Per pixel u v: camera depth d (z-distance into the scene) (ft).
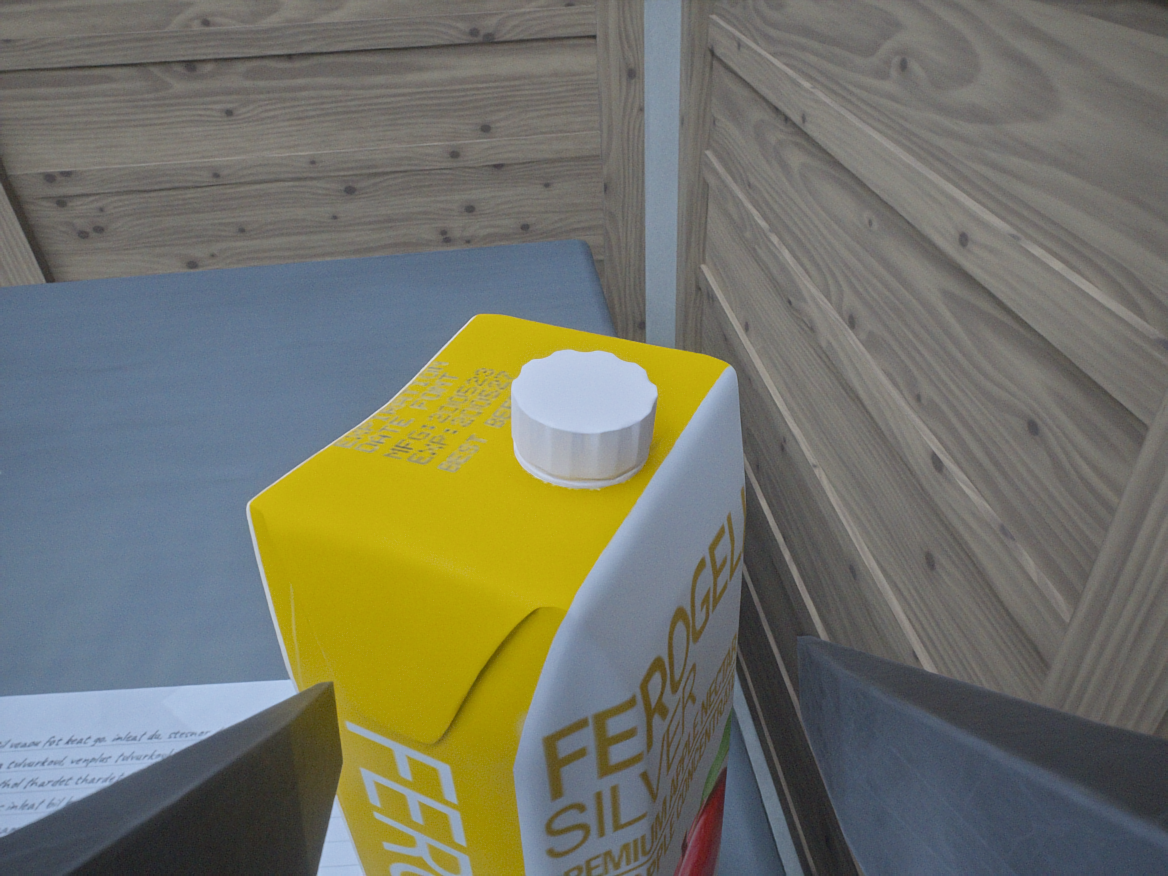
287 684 1.081
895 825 0.250
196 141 2.472
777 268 1.859
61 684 1.100
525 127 2.569
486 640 0.346
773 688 2.312
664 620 0.403
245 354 1.790
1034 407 1.009
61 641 1.159
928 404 1.269
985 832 0.207
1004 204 1.023
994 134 1.029
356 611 0.377
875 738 0.257
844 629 1.728
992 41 1.015
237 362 1.763
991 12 1.011
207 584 1.237
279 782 0.261
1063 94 0.900
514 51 2.445
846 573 1.682
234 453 1.500
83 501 1.406
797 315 1.814
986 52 1.029
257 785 0.248
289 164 2.531
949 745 0.218
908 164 1.219
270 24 2.326
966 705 0.230
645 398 0.397
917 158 1.222
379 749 0.417
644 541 0.385
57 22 2.261
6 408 1.649
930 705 0.233
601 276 2.884
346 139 2.522
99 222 2.560
